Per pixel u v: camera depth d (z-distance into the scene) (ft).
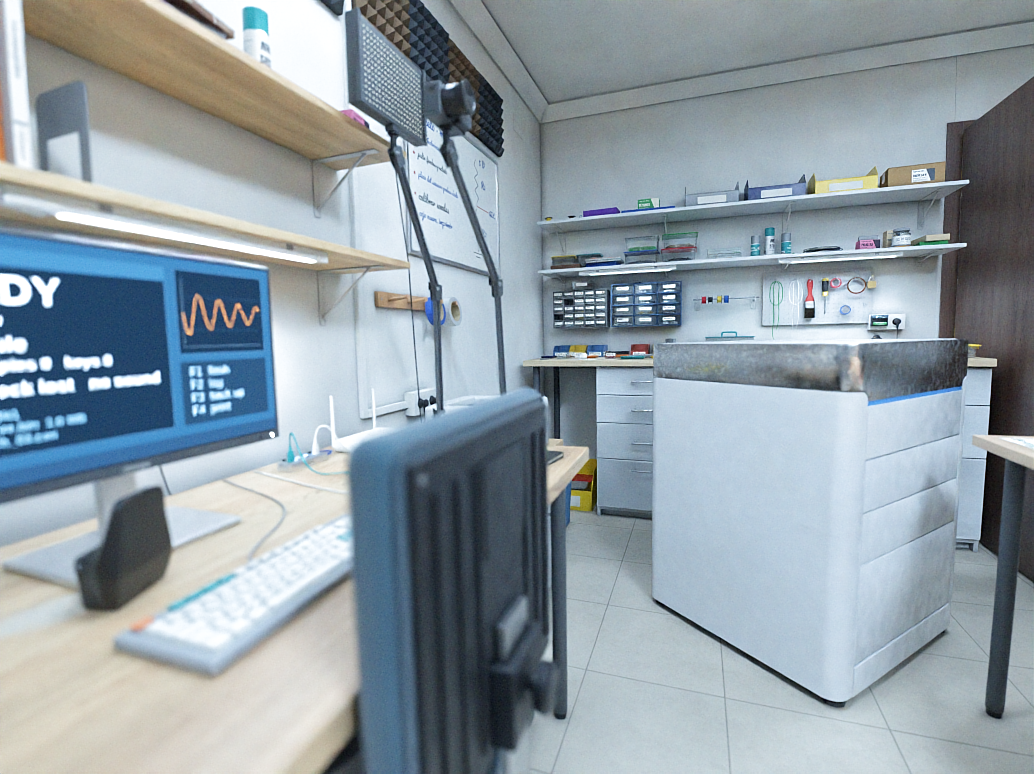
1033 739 3.955
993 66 8.172
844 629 4.298
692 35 8.199
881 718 4.264
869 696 4.534
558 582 4.255
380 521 1.197
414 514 1.232
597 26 7.924
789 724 4.242
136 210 2.368
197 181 3.427
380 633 1.224
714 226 9.912
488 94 7.979
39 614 1.752
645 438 8.930
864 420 4.164
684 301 10.237
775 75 9.215
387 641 1.225
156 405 2.418
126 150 2.984
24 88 1.916
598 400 9.163
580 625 5.832
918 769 3.738
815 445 4.354
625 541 8.203
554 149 10.874
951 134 8.441
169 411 2.479
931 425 4.827
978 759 3.797
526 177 10.091
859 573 4.313
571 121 10.692
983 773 3.670
